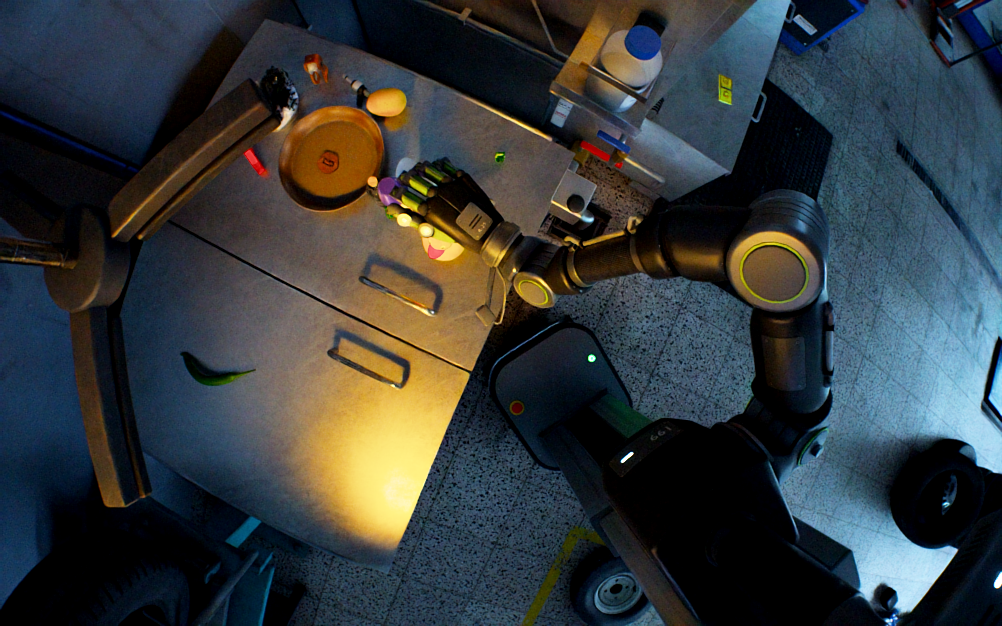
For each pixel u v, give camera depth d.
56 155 0.304
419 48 1.121
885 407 2.036
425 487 1.464
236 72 0.585
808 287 0.310
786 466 0.423
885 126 1.956
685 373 1.686
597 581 1.541
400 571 1.452
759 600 0.294
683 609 0.456
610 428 1.079
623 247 0.426
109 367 0.218
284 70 0.612
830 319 0.343
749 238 0.314
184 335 0.599
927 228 2.083
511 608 1.569
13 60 0.195
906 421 2.106
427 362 0.718
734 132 1.132
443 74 1.243
